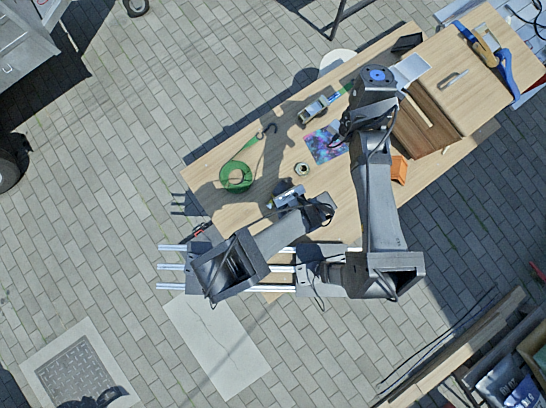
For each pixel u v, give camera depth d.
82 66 1.671
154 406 1.416
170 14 1.719
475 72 0.586
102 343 1.456
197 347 1.458
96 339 1.459
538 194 1.575
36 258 1.515
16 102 1.640
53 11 1.212
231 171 0.809
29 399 1.410
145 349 1.455
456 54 0.591
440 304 1.492
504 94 0.579
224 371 1.443
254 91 1.649
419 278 0.307
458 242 1.536
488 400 1.271
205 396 1.425
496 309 1.449
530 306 1.442
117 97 1.643
